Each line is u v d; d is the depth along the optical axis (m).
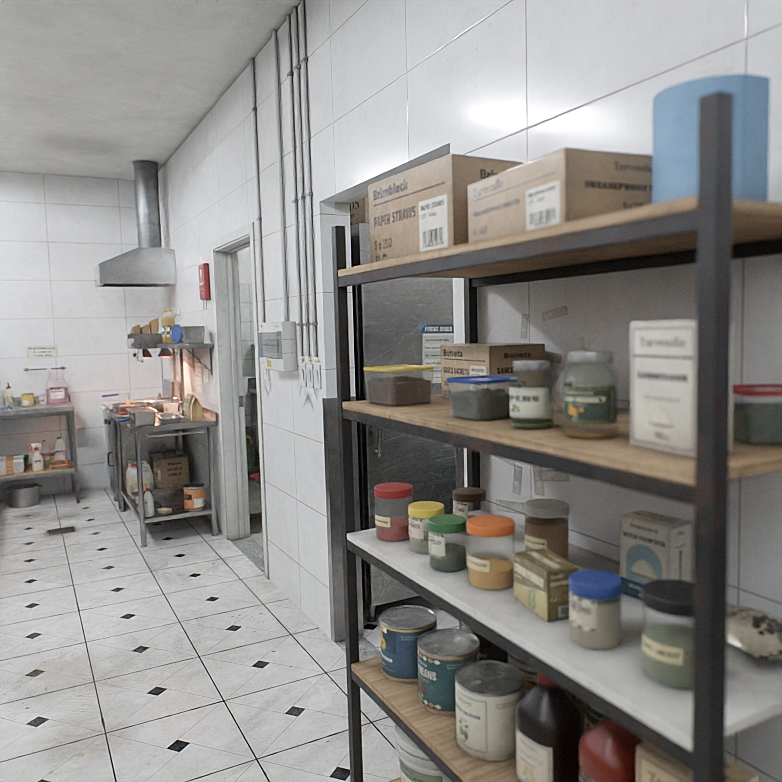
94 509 6.067
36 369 6.517
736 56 1.339
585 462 1.106
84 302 6.726
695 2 1.410
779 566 1.328
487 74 2.028
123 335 6.909
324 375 3.267
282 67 3.495
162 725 2.697
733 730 0.998
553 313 1.843
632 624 1.325
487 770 1.503
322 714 2.743
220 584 4.185
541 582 1.353
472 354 1.819
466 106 2.129
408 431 1.610
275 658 3.222
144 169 6.077
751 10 1.307
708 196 0.878
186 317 5.861
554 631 1.304
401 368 1.778
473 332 2.127
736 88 1.032
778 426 1.103
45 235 6.534
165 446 6.168
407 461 3.515
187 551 4.833
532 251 1.185
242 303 7.447
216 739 2.594
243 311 7.458
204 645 3.376
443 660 1.708
